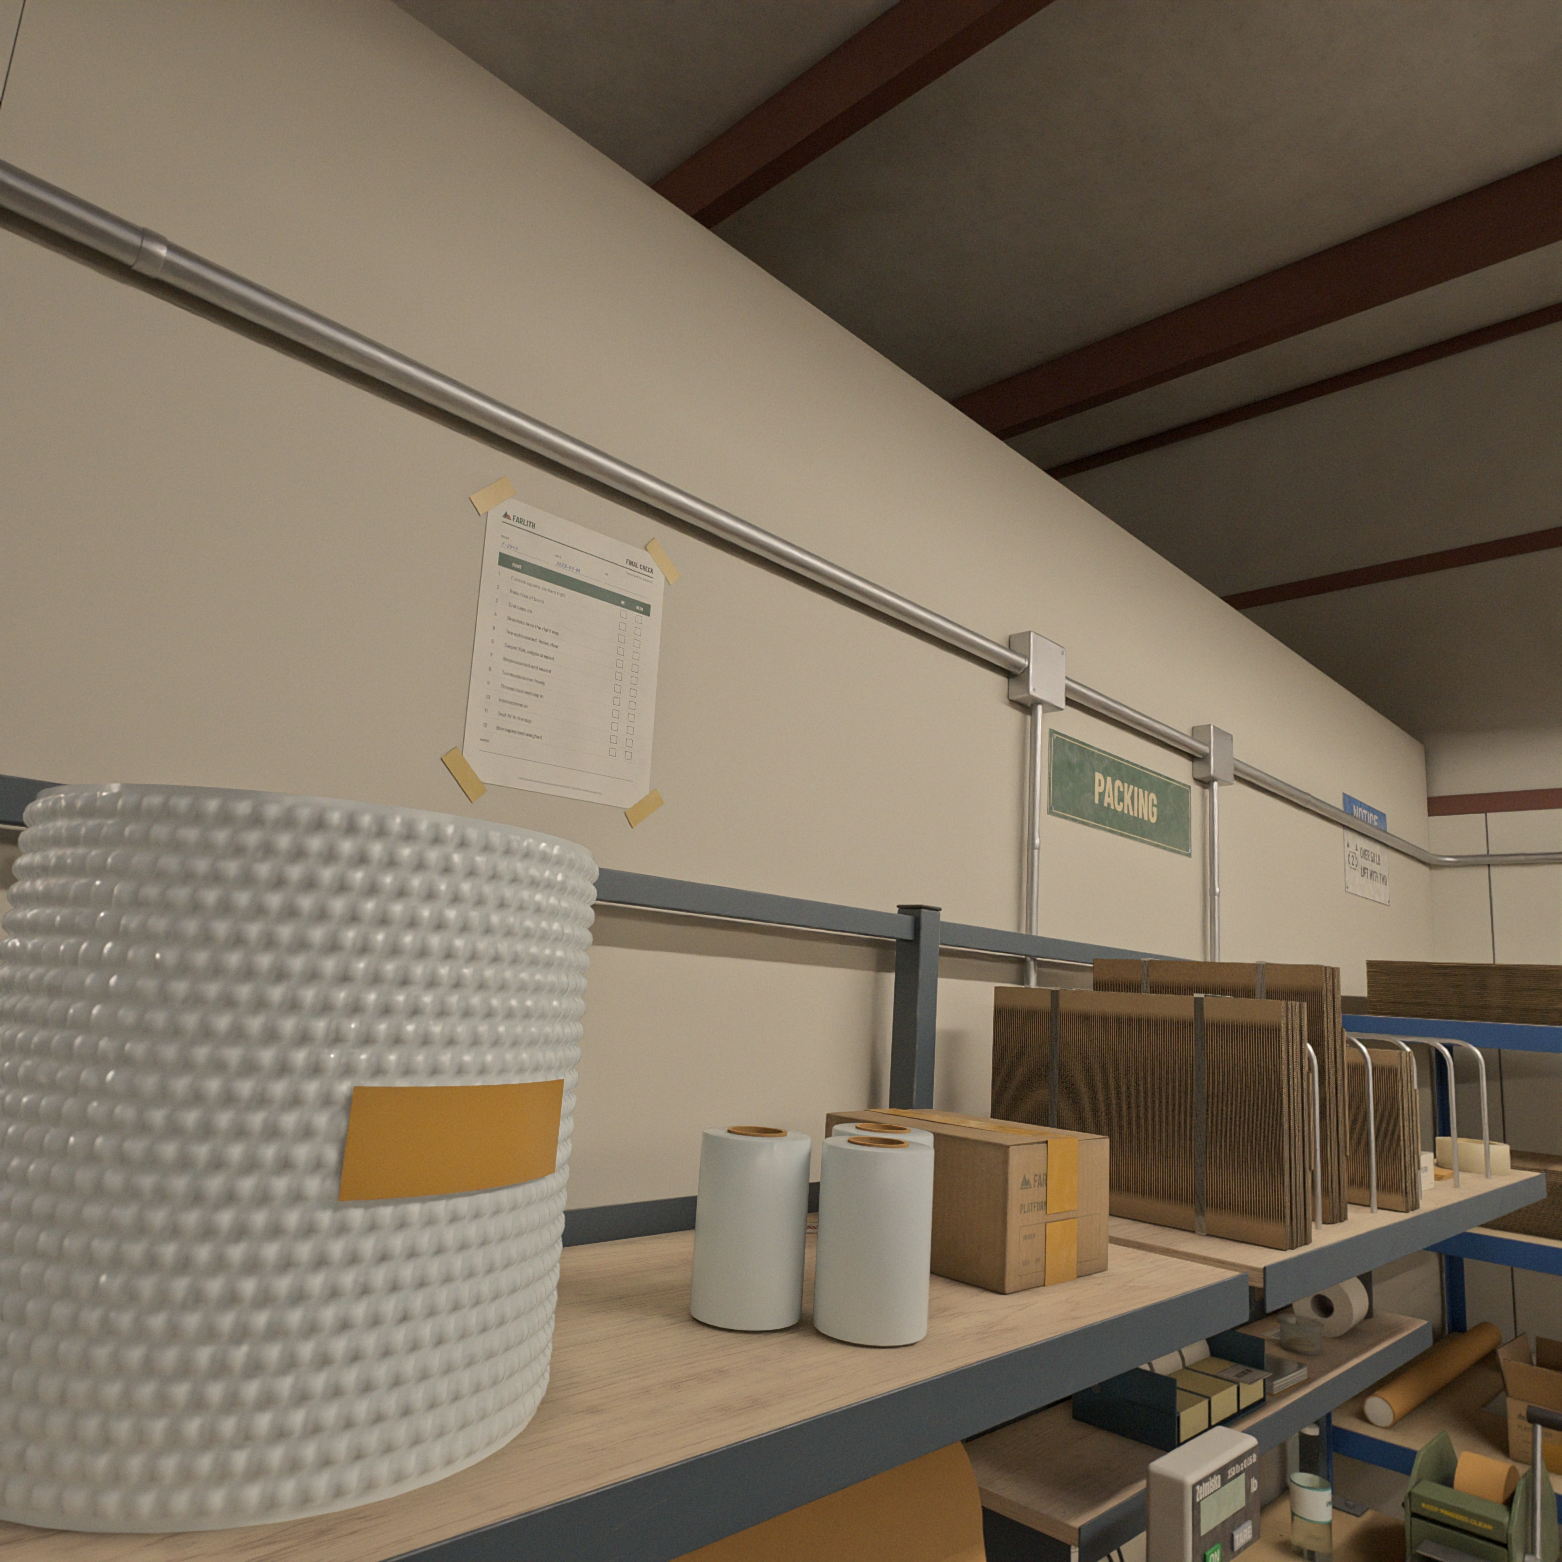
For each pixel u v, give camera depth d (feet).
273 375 2.927
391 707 3.088
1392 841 9.536
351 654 3.017
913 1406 2.117
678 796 3.826
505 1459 1.692
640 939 3.652
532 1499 1.568
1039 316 11.384
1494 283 10.393
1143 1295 2.944
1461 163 9.076
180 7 2.835
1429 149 8.907
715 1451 1.759
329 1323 1.511
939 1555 2.981
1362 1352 5.827
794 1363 2.219
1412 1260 9.263
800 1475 1.887
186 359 2.771
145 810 1.575
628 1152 3.543
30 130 2.564
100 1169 1.488
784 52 8.482
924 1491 3.016
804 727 4.328
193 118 2.834
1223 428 13.119
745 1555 2.561
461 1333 1.645
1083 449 14.054
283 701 2.873
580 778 3.530
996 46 8.259
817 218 10.150
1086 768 5.924
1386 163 9.094
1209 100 8.539
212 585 2.770
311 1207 1.526
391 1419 1.555
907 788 4.775
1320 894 8.408
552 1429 1.816
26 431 2.507
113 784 1.614
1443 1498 5.661
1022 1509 3.774
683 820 3.833
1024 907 5.371
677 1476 1.699
